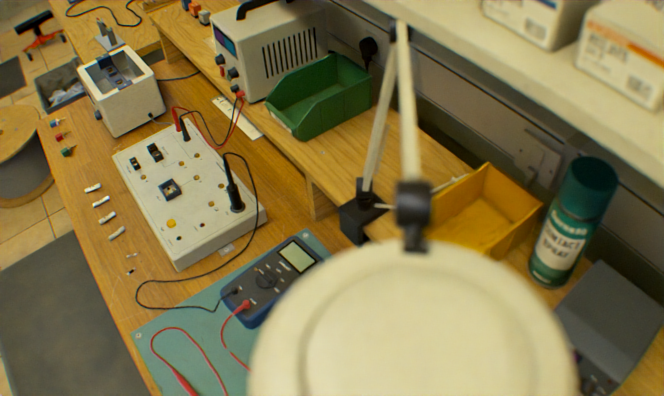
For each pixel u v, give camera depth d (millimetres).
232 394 736
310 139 880
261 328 813
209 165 1021
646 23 349
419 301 263
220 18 897
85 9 1588
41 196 2224
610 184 522
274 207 991
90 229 968
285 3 923
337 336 252
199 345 793
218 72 1039
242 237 944
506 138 773
